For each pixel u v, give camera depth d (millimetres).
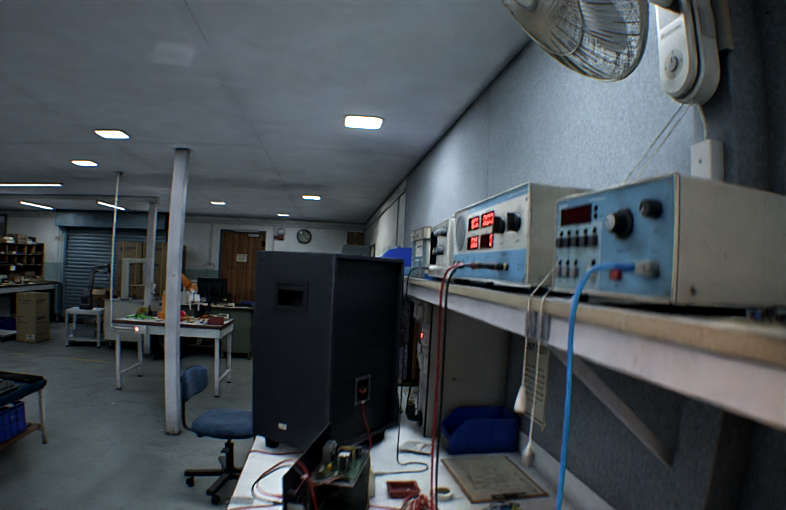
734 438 656
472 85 2185
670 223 406
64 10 1389
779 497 580
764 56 643
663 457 779
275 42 1792
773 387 274
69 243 8888
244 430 2701
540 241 725
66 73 1971
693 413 712
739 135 644
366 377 1583
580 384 1252
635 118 1039
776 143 637
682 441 730
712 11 636
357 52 1884
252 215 9069
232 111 2699
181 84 2233
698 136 727
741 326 318
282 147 3591
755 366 293
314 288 1407
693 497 680
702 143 681
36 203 7563
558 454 1335
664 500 854
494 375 1784
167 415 3653
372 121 2832
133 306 6817
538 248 725
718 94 672
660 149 949
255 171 4593
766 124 653
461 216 1102
